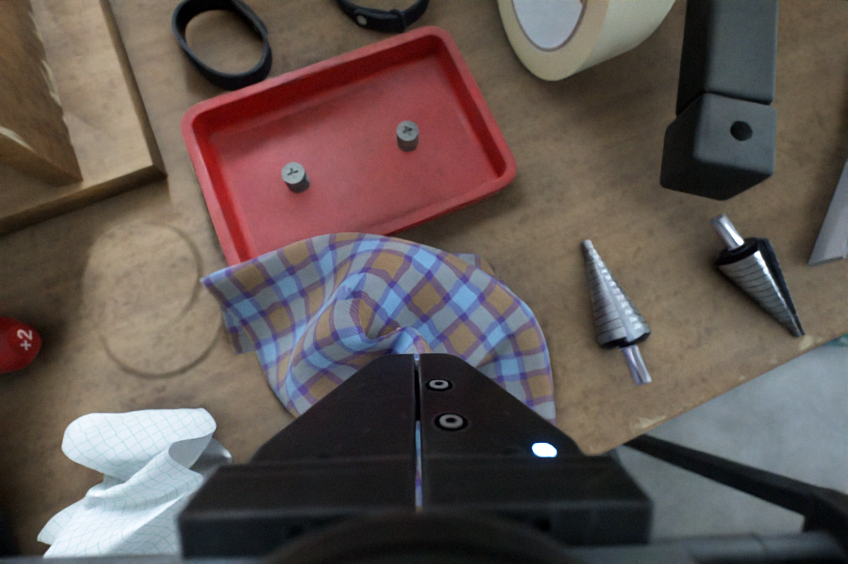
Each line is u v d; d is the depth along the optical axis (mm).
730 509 922
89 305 235
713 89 205
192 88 265
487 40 280
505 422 89
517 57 279
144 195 249
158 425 197
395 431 85
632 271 250
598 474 60
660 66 281
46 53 248
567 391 234
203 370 230
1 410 222
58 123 231
